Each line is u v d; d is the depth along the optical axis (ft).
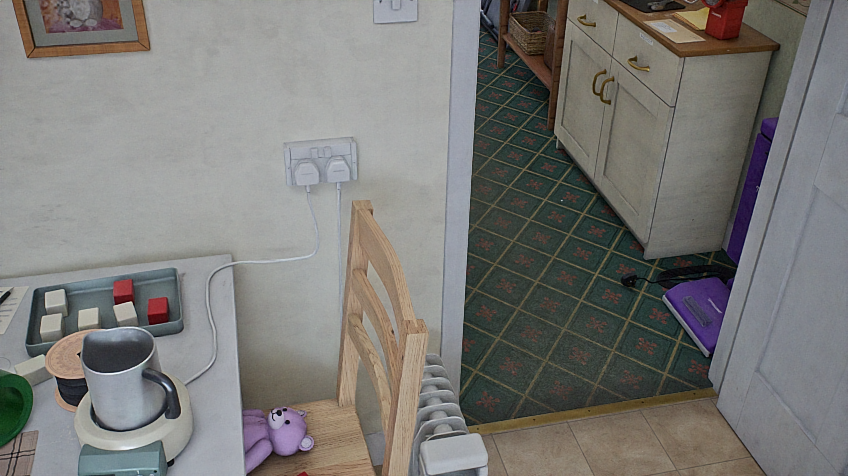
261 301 6.087
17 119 4.961
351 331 5.399
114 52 4.827
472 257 10.055
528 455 7.422
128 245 5.588
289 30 5.044
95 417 4.155
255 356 6.353
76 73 4.893
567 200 11.248
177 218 5.562
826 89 5.966
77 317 5.087
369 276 6.188
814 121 6.129
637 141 9.845
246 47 5.040
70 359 4.422
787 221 6.569
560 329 8.925
